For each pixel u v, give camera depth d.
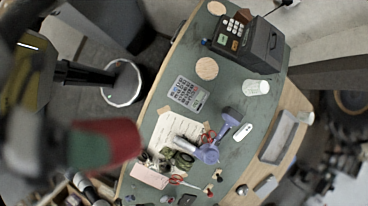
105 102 1.340
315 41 0.315
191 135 0.486
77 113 1.299
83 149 0.073
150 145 0.474
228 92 0.489
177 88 0.456
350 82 0.149
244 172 0.529
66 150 0.056
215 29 0.450
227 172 0.518
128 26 0.851
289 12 0.310
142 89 1.220
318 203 1.411
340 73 0.182
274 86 0.510
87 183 0.277
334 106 1.137
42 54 0.059
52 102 1.219
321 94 1.607
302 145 1.726
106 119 0.142
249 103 0.501
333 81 0.245
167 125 0.475
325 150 1.983
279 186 1.758
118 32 0.770
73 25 0.631
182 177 0.497
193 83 0.458
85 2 0.318
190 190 0.508
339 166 1.459
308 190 2.128
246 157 0.521
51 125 0.054
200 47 0.466
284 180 1.758
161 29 1.171
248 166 0.528
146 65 1.362
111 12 0.558
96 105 1.329
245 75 0.491
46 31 0.491
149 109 0.465
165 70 0.461
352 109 0.709
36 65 0.053
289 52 0.511
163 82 0.463
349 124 0.656
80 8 0.315
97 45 1.270
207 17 0.459
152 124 0.470
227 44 0.422
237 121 0.423
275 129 0.493
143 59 1.353
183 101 0.456
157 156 0.480
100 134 0.111
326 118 1.343
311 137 1.758
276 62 0.342
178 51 0.460
